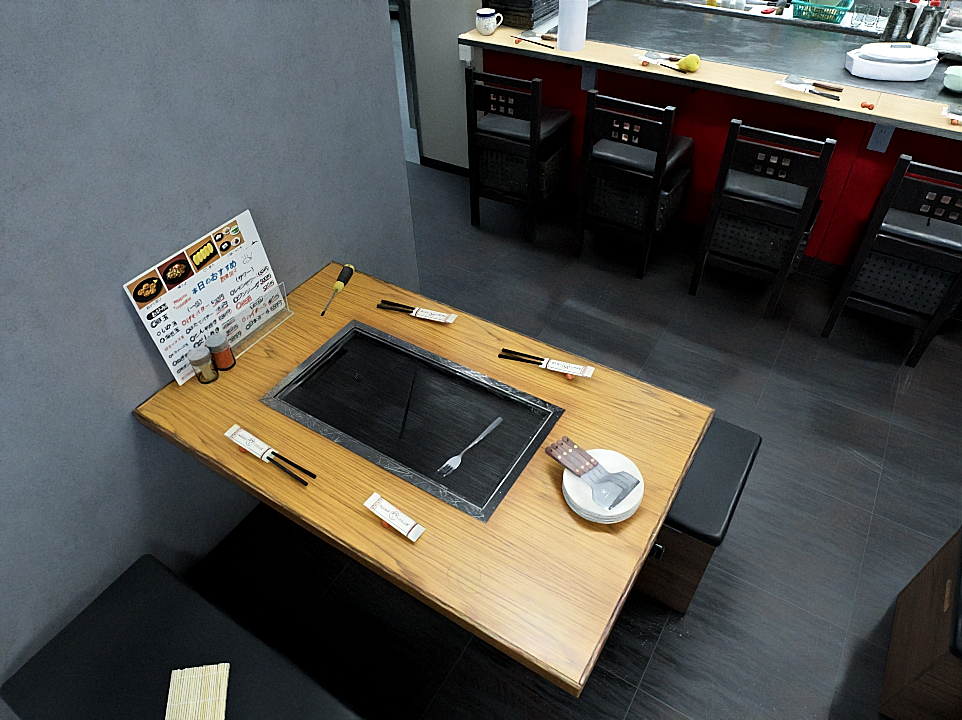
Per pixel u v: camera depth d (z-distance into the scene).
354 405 1.503
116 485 1.534
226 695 1.270
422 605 1.846
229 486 1.893
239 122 1.468
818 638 1.741
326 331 1.680
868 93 2.371
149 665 1.320
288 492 1.310
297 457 1.376
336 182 1.823
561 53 2.757
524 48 2.818
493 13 2.900
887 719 1.584
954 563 1.512
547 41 2.882
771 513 2.037
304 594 1.879
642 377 2.501
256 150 1.540
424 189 3.644
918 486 2.094
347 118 1.767
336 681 1.695
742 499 2.079
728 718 1.602
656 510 1.256
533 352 1.600
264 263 1.655
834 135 2.542
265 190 1.609
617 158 2.711
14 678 1.305
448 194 3.594
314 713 1.248
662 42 2.852
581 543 1.208
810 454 2.204
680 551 1.629
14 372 1.226
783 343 2.623
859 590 1.838
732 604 1.821
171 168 1.362
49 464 1.360
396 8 5.953
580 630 1.086
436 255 3.153
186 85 1.322
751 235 2.595
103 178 1.243
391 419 1.468
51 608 1.492
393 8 5.970
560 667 1.042
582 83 2.962
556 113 3.053
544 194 3.059
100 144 1.213
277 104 1.543
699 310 2.792
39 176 1.139
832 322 2.578
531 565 1.178
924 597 1.611
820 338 2.640
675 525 1.562
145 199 1.336
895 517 2.011
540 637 1.080
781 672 1.679
